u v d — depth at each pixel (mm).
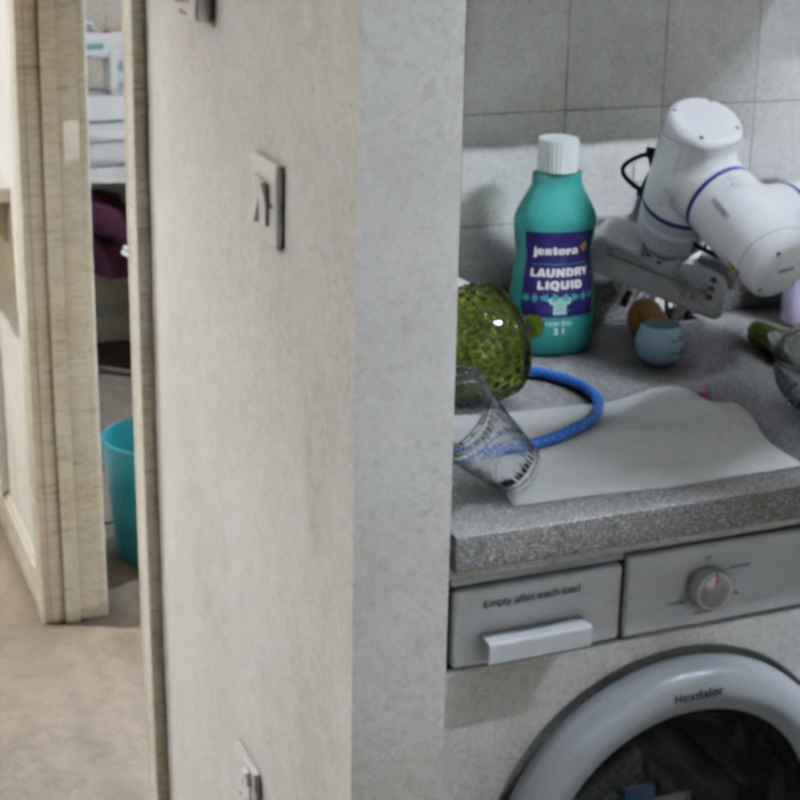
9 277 3498
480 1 2182
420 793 1734
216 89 1891
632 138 2327
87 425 3342
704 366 2216
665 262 2251
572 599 1819
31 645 3355
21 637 3386
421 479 1618
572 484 1822
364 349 1553
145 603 2453
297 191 1658
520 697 1839
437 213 1538
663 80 2317
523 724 1852
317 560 1722
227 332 1950
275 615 1888
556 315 2218
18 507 3729
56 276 3213
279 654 1890
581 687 1866
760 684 1906
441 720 1715
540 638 1787
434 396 1595
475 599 1772
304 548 1759
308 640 1781
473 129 2234
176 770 2474
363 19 1455
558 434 1927
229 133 1860
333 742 1738
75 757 2964
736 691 1891
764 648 1950
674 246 2196
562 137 2180
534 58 2235
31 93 3100
